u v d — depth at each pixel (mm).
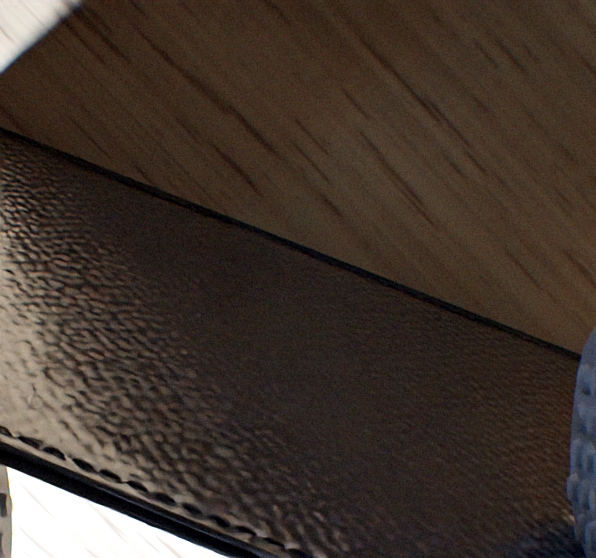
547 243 149
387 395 126
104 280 129
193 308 130
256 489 102
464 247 152
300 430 113
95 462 98
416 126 146
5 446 96
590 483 106
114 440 101
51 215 140
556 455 126
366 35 142
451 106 144
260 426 111
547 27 136
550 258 150
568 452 128
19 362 108
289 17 143
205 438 106
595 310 152
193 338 123
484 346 147
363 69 144
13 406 101
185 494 98
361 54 143
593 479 105
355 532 101
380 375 130
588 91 139
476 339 148
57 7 150
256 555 96
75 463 97
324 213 155
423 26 140
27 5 151
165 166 157
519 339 154
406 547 101
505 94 141
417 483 111
